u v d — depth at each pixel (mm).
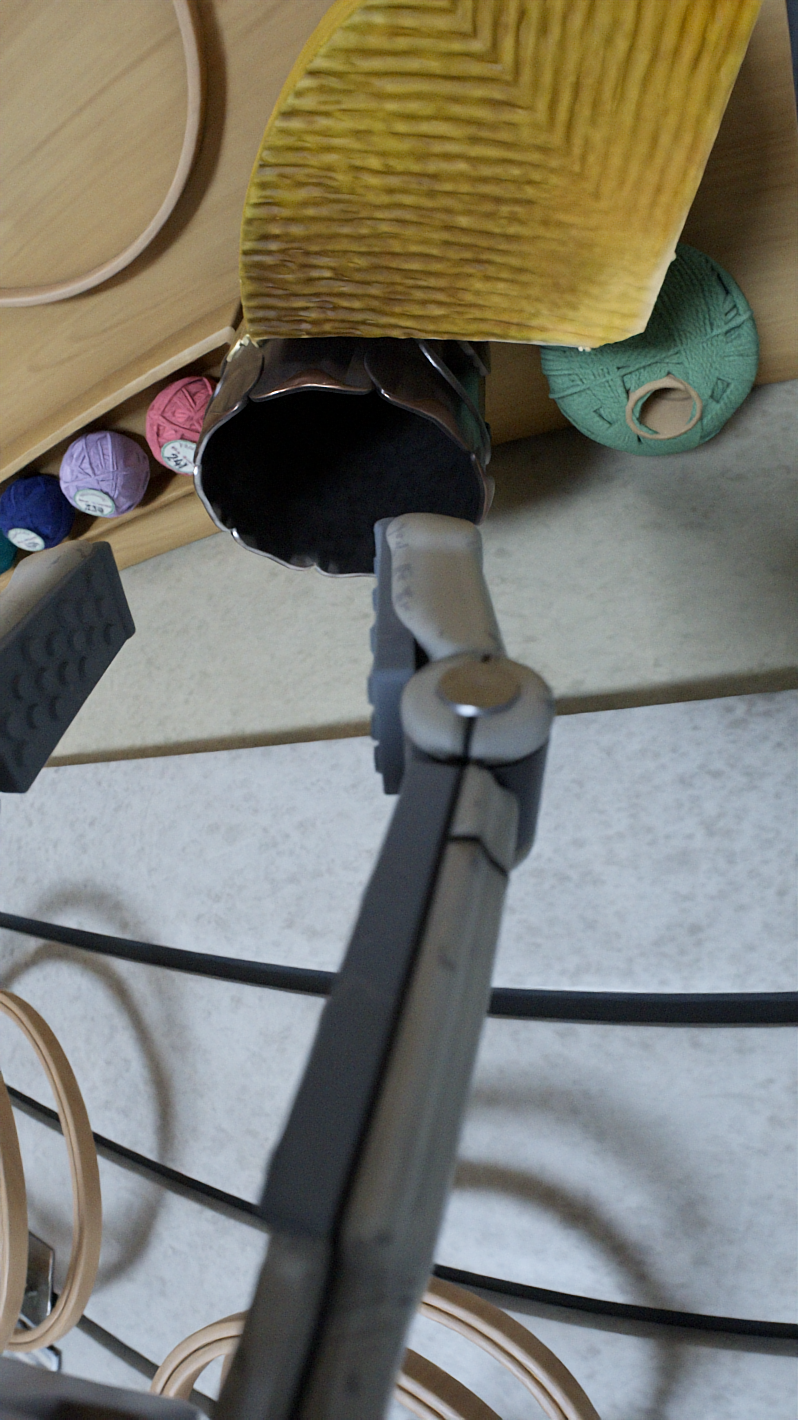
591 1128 166
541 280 116
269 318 133
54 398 274
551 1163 167
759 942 163
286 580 344
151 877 291
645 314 119
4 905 347
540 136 87
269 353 147
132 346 246
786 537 217
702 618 224
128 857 303
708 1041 160
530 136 87
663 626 231
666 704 204
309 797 261
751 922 167
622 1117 163
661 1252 141
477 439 159
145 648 388
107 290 217
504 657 52
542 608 260
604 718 213
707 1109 153
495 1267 160
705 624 223
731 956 166
